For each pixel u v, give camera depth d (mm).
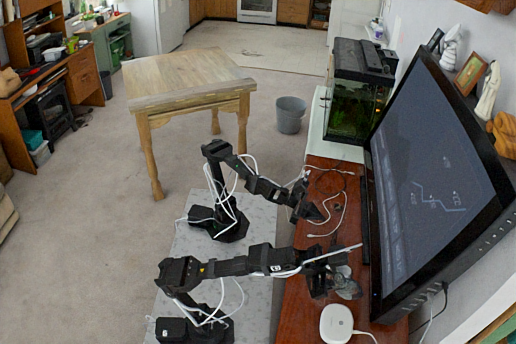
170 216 2070
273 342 1455
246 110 2029
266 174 2438
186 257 847
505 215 555
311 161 1616
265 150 2673
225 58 2203
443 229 762
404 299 820
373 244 1149
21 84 2018
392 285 909
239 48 4661
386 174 1274
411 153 1108
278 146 2725
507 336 944
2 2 1746
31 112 2300
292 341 913
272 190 1083
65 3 2862
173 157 2553
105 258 1772
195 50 2331
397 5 2074
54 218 1971
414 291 785
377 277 1016
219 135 2818
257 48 4688
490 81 683
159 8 3771
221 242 1433
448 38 965
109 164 2453
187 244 1413
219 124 2958
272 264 729
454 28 986
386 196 1202
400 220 1023
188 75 1955
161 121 1828
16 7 1886
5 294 1440
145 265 1764
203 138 2774
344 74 1488
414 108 1194
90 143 2668
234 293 1236
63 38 2451
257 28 5618
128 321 1480
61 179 2284
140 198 2181
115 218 2023
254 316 1161
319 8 5606
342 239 1238
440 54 1192
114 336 1400
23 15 1995
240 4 5604
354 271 1121
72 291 1565
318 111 2014
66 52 2480
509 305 640
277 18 5714
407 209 1002
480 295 680
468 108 795
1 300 1401
